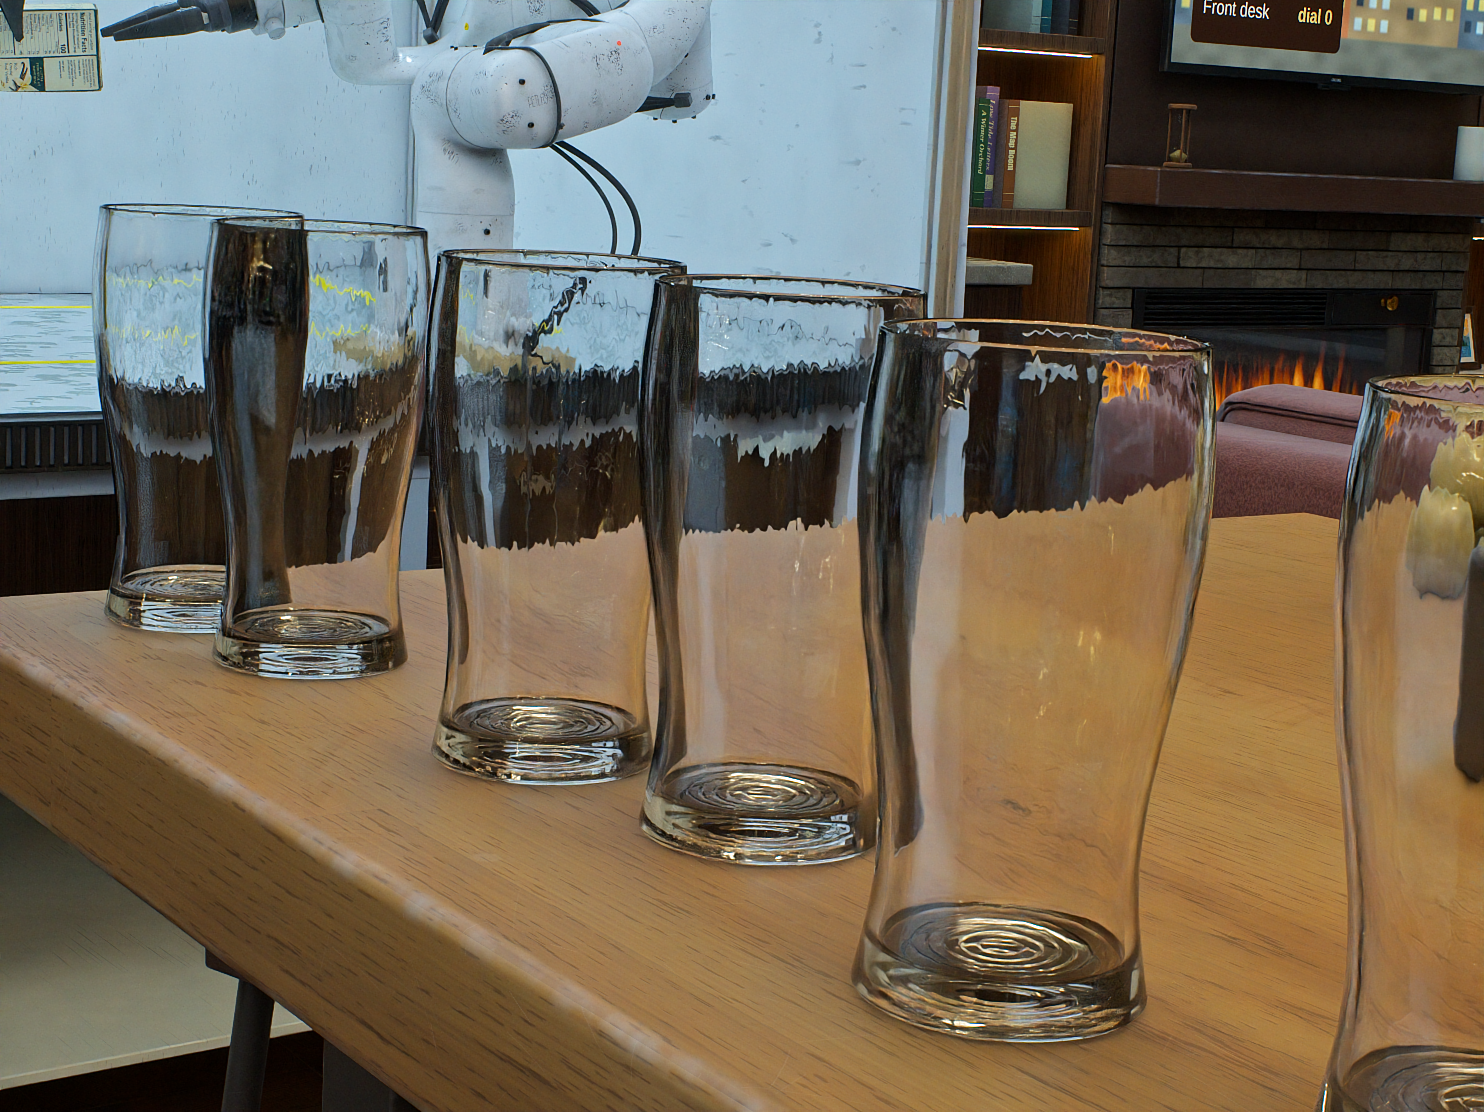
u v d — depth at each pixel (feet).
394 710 2.858
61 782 2.918
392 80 8.976
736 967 2.054
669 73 8.427
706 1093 1.817
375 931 2.249
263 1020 5.141
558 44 7.810
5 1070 7.560
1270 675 3.295
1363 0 17.188
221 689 2.915
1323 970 2.124
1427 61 17.651
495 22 8.823
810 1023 1.935
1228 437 9.410
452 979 2.130
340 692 2.931
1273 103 17.235
